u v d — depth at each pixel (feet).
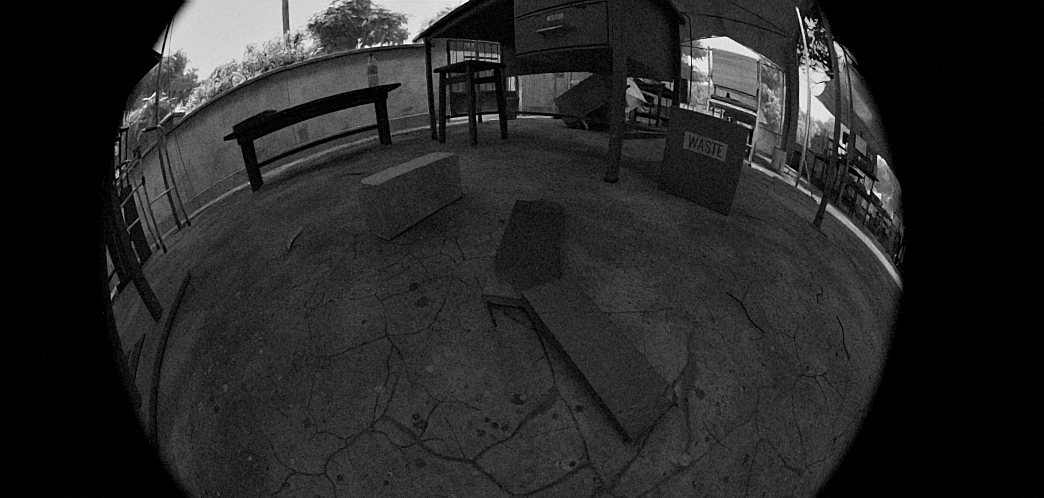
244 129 2.690
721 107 5.865
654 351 0.738
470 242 1.384
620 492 0.371
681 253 1.229
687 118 1.606
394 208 1.387
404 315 0.936
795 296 0.772
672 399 0.525
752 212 1.802
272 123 3.154
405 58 7.002
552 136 4.847
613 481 0.404
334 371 0.689
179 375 0.351
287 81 4.800
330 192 2.418
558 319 0.790
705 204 1.811
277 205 2.320
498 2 2.216
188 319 0.680
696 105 21.231
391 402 0.625
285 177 3.944
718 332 0.744
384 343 0.816
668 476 0.368
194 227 2.371
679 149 1.800
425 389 0.674
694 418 0.493
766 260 1.100
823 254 1.056
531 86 10.858
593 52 1.857
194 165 3.372
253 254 1.357
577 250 1.289
